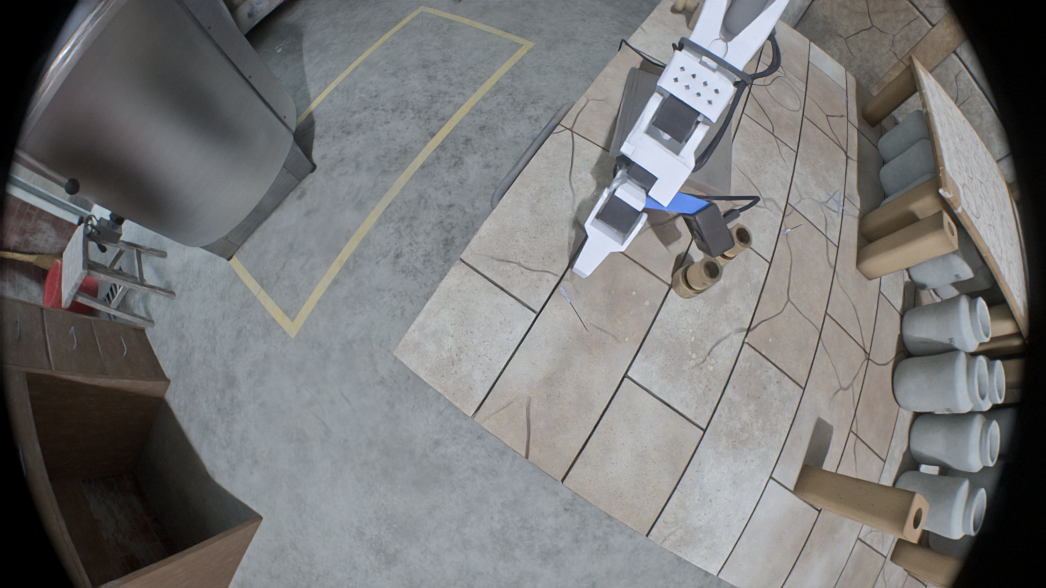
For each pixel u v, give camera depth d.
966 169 0.194
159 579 0.392
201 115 0.578
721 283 0.330
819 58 0.443
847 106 0.410
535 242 0.346
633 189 0.232
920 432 0.243
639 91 0.379
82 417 0.544
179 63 0.458
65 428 0.476
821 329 0.313
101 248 0.662
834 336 0.308
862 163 0.375
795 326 0.314
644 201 0.230
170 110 0.491
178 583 0.462
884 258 0.280
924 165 0.265
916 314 0.276
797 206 0.353
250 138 0.761
